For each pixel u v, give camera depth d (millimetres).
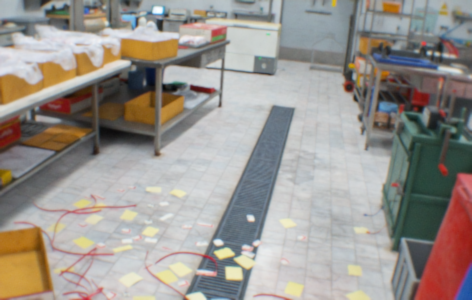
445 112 2671
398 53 4738
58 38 3184
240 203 3275
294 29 9604
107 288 2249
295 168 3973
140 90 5416
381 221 3120
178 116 4479
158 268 2452
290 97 6553
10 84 2282
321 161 4176
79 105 4420
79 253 2482
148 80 5654
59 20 7713
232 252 2657
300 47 9692
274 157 4199
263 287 2351
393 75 6130
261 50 7903
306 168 3989
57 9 7554
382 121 4544
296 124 5266
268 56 7907
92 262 2451
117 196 3237
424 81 4201
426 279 1809
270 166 3986
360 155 4400
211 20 8015
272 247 2732
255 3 9566
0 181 2720
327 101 6486
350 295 2312
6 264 2341
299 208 3248
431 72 4132
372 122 4451
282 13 9541
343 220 3109
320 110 5964
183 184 3510
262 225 2983
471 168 2510
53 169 3596
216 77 7570
